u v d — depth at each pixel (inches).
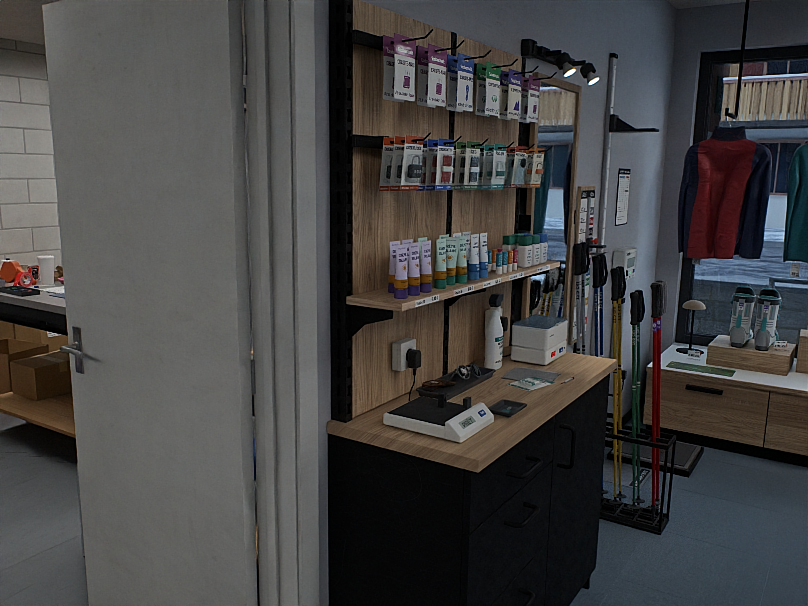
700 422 163.54
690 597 106.32
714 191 166.09
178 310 74.84
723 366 168.35
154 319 77.70
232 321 69.82
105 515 90.38
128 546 88.07
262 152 65.98
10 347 193.10
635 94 154.87
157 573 84.92
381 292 73.65
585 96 128.49
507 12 98.35
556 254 118.11
